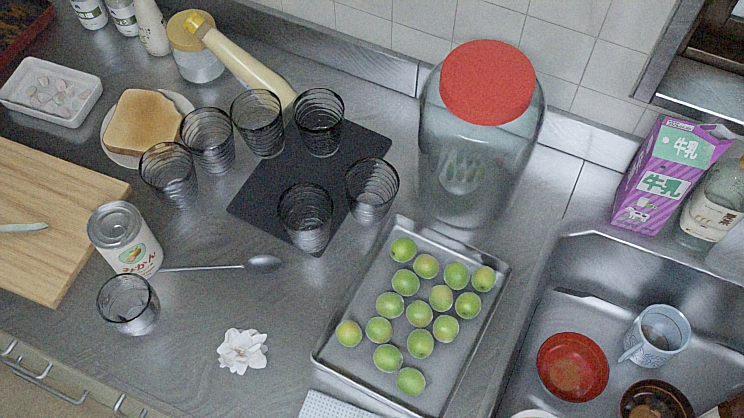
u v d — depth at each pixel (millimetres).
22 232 1075
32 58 1237
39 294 1037
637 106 1035
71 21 1314
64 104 1219
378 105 1220
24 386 1850
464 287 1057
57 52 1279
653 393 1139
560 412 1155
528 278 1067
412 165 1163
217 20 1290
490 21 1022
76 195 1115
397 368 977
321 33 1191
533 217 1116
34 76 1248
